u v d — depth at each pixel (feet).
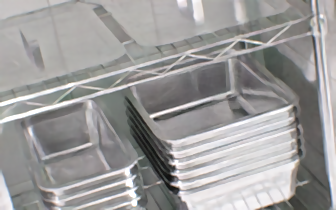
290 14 5.557
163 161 5.183
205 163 5.082
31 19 5.430
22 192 6.110
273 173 5.263
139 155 6.278
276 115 5.114
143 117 5.255
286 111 5.127
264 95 5.574
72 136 5.828
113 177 4.943
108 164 5.597
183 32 4.833
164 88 5.910
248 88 5.822
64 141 5.822
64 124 5.792
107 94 6.019
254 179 5.238
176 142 4.988
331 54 5.129
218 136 5.041
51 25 5.282
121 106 6.086
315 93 5.538
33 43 4.838
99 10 5.771
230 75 6.006
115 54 4.679
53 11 5.470
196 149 5.037
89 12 5.338
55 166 5.727
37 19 5.419
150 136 5.333
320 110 5.043
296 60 5.686
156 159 5.222
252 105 5.797
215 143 5.061
